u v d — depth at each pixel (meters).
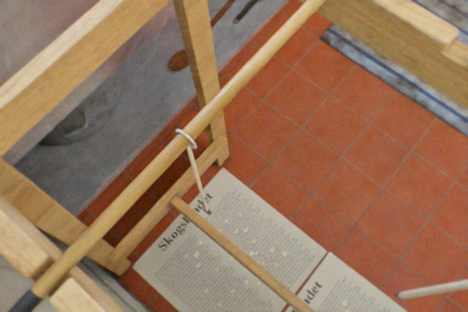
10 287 0.545
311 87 1.450
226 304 1.215
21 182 0.590
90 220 1.298
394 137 1.388
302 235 1.281
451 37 0.394
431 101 1.425
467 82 0.407
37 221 0.687
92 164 1.147
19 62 0.630
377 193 1.325
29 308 0.317
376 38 0.444
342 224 1.293
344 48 1.495
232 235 1.281
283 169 1.352
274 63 1.482
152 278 1.239
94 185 1.127
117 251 1.049
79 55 0.492
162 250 1.266
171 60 1.241
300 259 1.257
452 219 1.297
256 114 1.417
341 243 1.274
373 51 1.491
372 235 1.281
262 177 1.343
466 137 1.388
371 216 1.301
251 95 1.440
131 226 1.292
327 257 1.259
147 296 1.224
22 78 0.459
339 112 1.419
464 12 1.545
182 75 1.238
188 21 0.674
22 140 0.742
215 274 1.243
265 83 1.456
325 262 1.254
